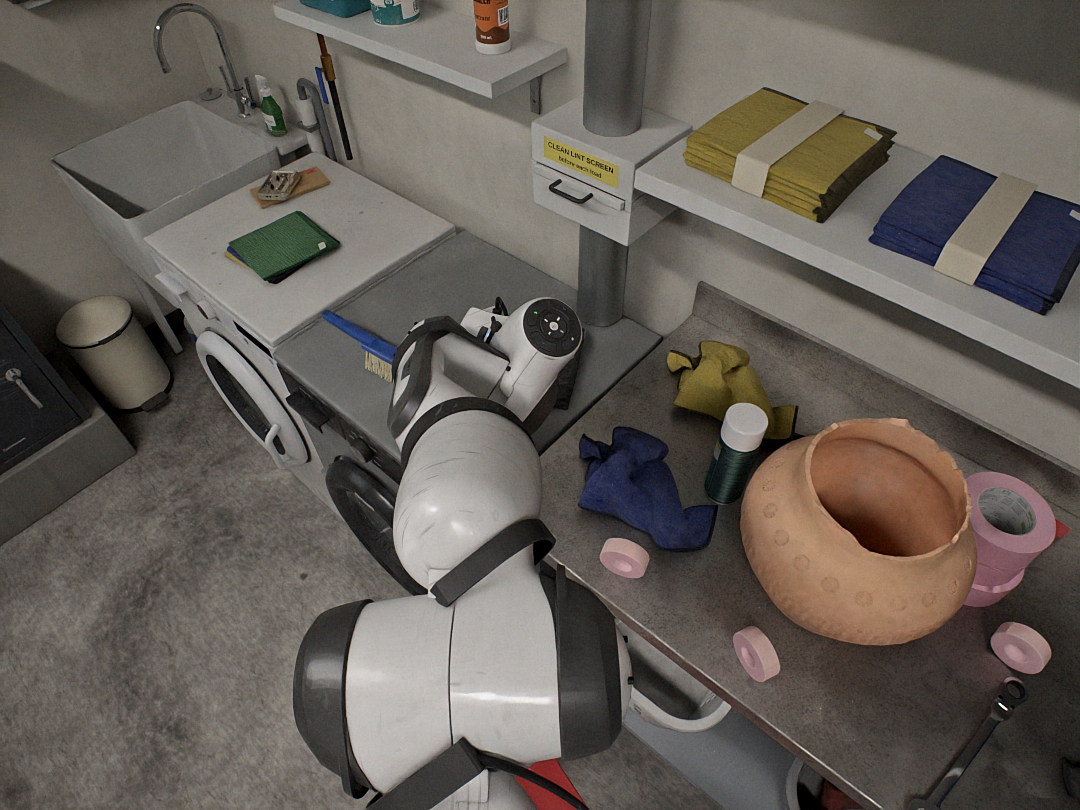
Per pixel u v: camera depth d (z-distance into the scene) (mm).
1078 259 699
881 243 764
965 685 880
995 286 700
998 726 844
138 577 1983
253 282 1548
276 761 1648
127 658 1821
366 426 1260
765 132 856
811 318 1199
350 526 1691
